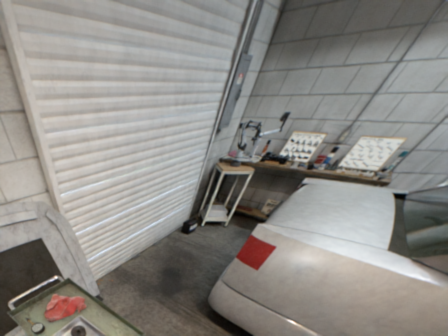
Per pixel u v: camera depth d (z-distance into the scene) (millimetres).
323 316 1027
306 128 2421
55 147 1219
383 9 1728
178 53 1464
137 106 1464
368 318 905
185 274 2410
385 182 1970
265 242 1082
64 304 977
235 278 1300
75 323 880
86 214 1698
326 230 1013
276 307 1183
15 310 924
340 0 1829
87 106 1217
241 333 1808
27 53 906
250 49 2051
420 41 1705
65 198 1459
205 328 1854
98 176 1564
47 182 1328
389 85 1912
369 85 1981
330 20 1916
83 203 1603
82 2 942
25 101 993
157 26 1247
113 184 1715
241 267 1236
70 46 998
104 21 1046
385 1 1703
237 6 1602
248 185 3180
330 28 1940
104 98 1266
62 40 966
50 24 909
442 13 1590
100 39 1077
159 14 1219
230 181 3318
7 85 939
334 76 2082
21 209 1279
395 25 1734
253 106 2613
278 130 2305
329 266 923
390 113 1995
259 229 1097
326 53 2034
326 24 1941
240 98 2450
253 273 1187
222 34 1655
